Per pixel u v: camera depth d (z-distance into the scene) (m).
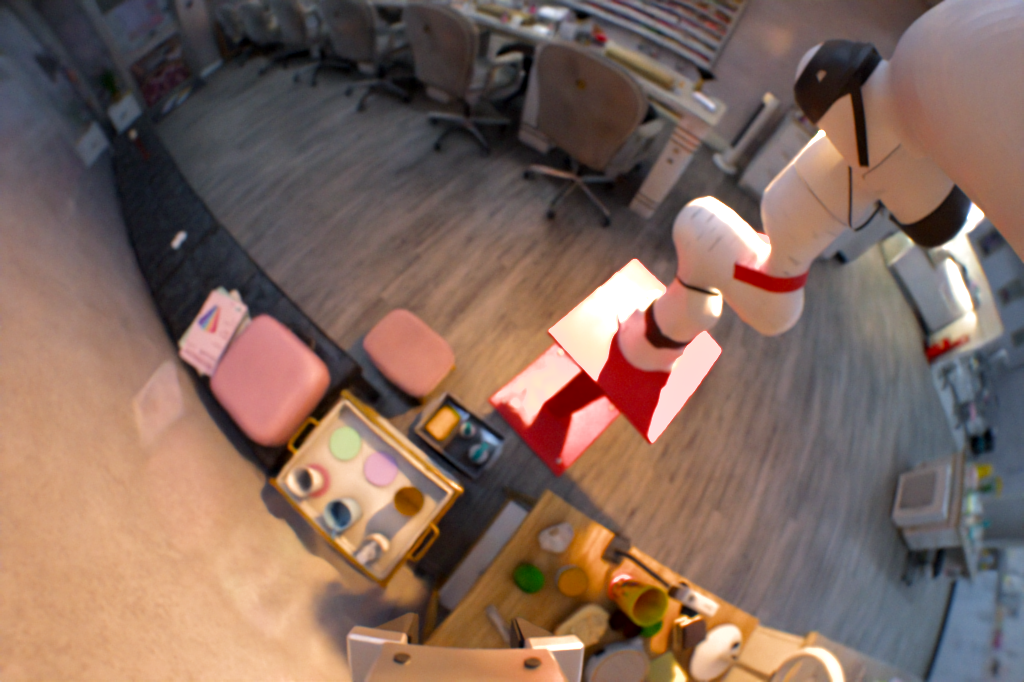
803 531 1.434
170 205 1.106
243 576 0.418
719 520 1.411
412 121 2.053
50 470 0.128
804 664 0.412
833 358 1.922
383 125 2.008
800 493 1.516
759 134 2.136
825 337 1.975
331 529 0.743
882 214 1.482
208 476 0.586
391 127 2.007
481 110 2.190
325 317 1.483
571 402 1.231
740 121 2.176
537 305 1.664
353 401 0.851
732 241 0.419
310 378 0.884
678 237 0.477
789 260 0.347
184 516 0.400
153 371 0.656
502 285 1.675
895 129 0.108
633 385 0.731
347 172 1.812
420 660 0.085
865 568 1.362
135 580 0.180
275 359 0.885
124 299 0.687
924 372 2.291
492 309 1.621
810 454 1.615
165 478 0.424
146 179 1.146
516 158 2.029
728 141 2.400
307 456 0.801
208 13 1.561
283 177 1.746
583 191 2.004
